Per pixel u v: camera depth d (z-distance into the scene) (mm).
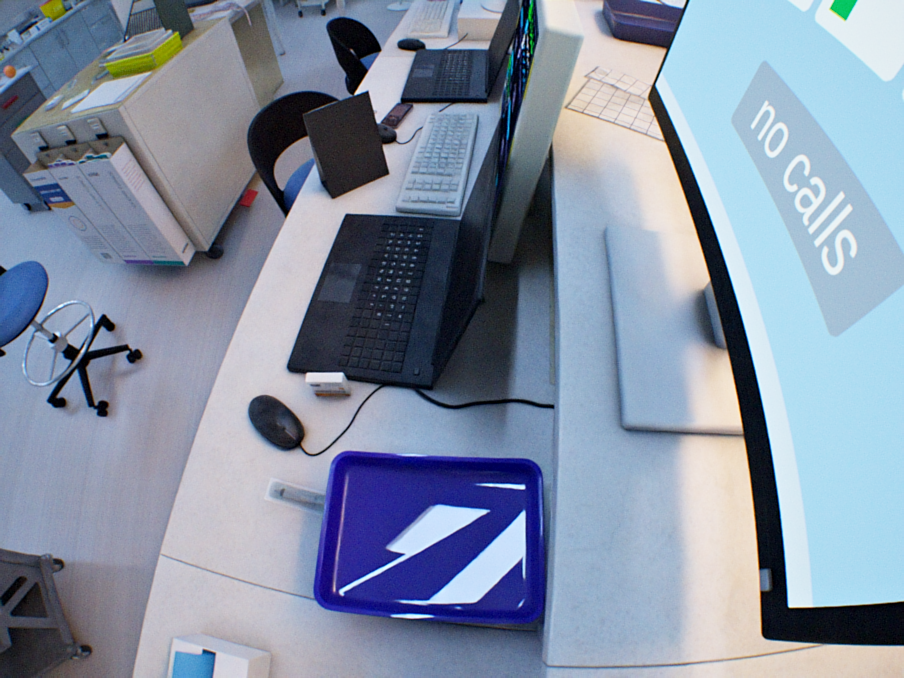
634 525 338
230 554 544
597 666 279
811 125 216
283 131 1263
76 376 1596
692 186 386
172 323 1737
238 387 690
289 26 3696
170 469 1385
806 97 219
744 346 285
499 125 632
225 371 707
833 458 182
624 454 372
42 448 1404
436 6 1589
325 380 635
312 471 614
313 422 656
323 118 804
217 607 502
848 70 177
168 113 1382
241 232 2023
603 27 917
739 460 361
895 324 153
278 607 508
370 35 1792
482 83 1178
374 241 833
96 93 1234
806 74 216
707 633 283
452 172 931
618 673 273
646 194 559
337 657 474
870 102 164
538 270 808
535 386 682
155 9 1271
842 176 192
